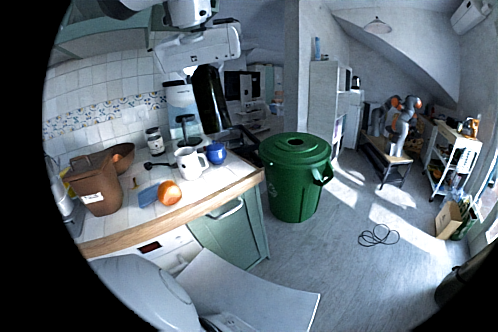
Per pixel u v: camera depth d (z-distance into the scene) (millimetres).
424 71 1467
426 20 1143
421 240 560
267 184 1090
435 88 1587
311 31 1719
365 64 3066
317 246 830
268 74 6375
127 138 446
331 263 660
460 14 485
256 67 5664
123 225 127
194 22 183
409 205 1012
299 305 145
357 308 253
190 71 712
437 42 1141
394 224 859
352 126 2423
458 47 882
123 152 373
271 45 4490
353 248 752
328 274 572
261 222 567
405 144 1982
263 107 3877
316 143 1072
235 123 3244
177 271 178
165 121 637
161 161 455
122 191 211
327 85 1684
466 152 601
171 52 210
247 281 211
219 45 246
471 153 551
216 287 170
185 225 280
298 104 1740
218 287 172
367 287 389
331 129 1767
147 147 546
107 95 323
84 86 185
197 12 167
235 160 543
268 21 2470
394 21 1525
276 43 4241
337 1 1781
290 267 658
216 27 225
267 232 978
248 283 205
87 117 221
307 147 1007
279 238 922
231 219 430
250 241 533
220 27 226
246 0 1594
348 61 3329
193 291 131
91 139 245
